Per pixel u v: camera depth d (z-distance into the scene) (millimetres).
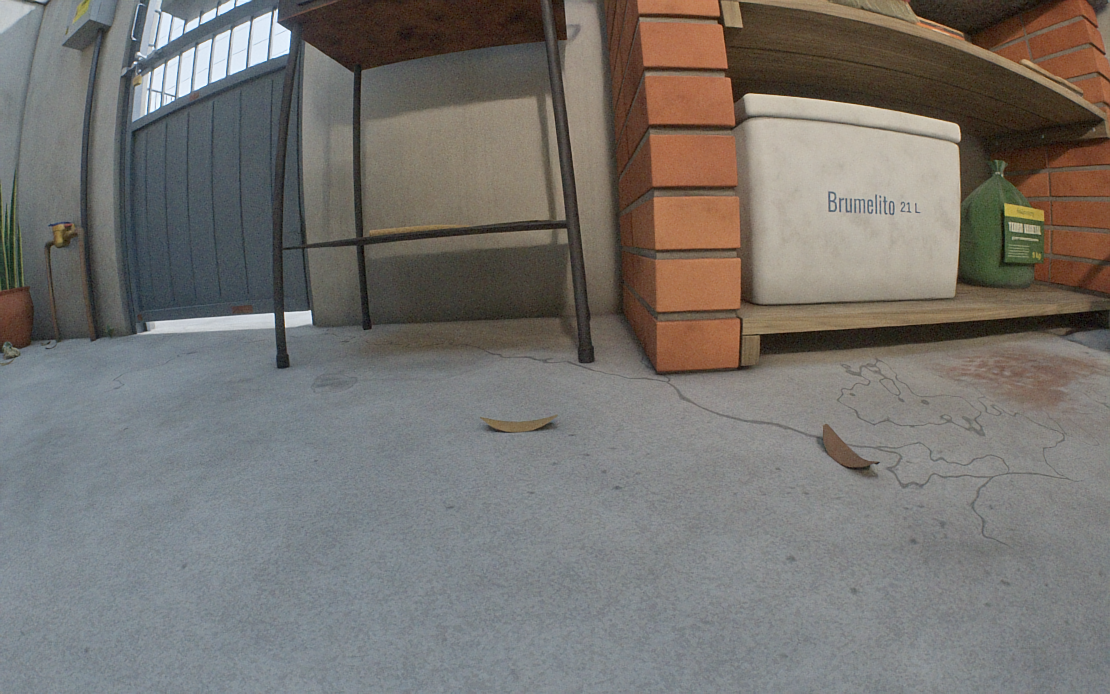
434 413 447
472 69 898
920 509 203
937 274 541
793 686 118
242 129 1003
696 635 157
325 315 1031
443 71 902
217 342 903
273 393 518
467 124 923
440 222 968
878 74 581
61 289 1118
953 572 144
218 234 1065
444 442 377
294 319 1212
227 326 1163
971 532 165
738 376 503
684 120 466
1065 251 578
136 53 878
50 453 271
